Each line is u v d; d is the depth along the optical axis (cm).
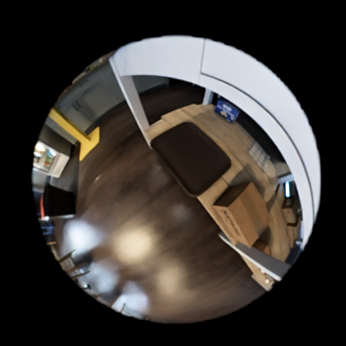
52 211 25.2
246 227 23.4
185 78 5.9
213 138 49.5
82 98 38.4
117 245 55.2
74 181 71.4
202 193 40.4
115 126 87.9
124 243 56.1
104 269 44.8
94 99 55.0
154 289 41.8
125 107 99.7
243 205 25.5
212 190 42.0
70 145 83.6
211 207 40.1
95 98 55.0
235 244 34.2
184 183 42.3
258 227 22.8
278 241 28.8
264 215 23.7
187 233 58.6
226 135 50.4
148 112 90.5
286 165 70.0
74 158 81.4
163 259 53.0
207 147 47.4
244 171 44.0
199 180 43.0
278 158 72.7
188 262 51.8
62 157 64.2
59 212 34.9
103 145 81.0
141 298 34.6
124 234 58.2
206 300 33.0
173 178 68.7
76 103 36.1
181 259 52.9
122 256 52.4
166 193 66.1
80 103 41.6
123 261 50.8
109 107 84.9
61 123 27.6
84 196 66.3
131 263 50.8
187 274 48.2
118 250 53.8
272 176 42.6
